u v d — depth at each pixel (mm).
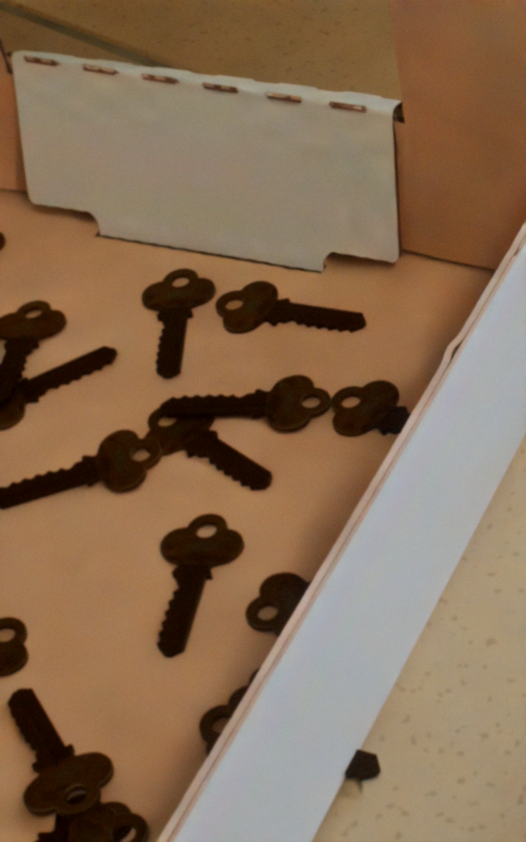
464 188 713
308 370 703
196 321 729
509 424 636
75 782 573
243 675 603
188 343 720
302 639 474
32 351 723
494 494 653
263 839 502
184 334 722
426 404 520
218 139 740
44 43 886
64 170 771
